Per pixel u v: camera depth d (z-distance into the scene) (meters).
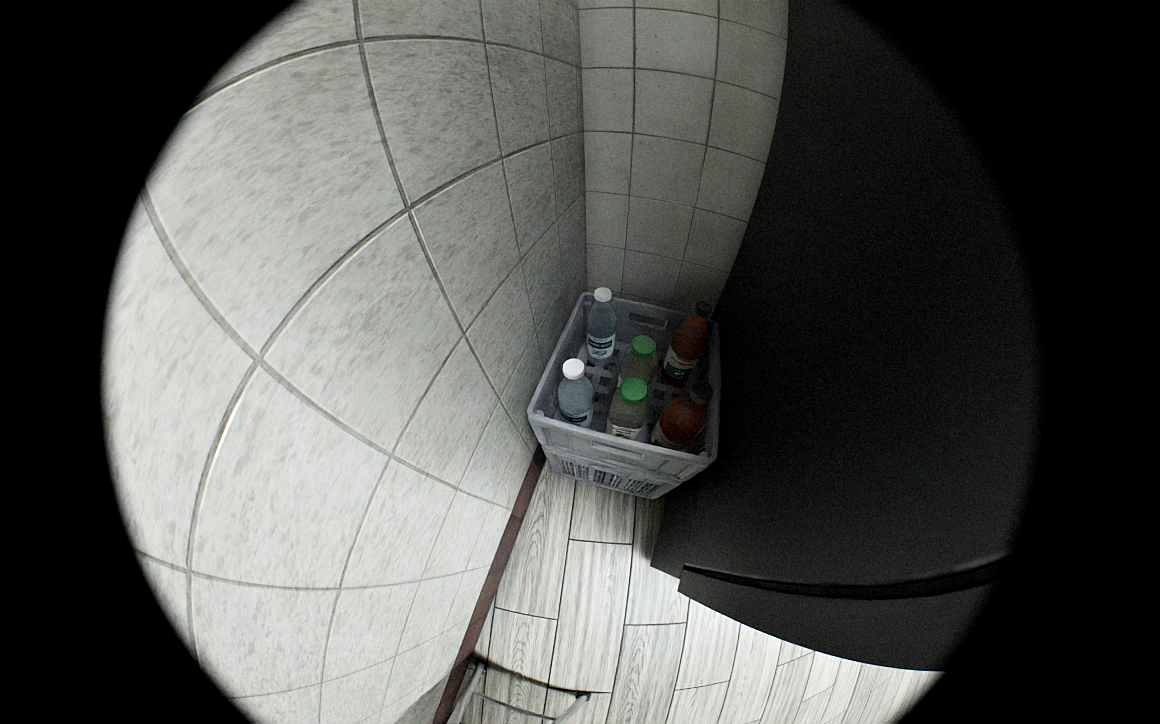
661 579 0.590
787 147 0.221
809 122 0.143
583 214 0.568
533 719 0.324
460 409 0.309
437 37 0.067
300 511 0.107
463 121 0.156
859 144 0.080
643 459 0.436
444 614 0.317
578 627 0.524
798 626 0.094
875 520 0.080
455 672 0.356
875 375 0.115
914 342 0.075
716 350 0.492
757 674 0.336
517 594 0.582
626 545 0.656
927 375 0.063
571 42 0.205
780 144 0.240
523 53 0.153
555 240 0.458
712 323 0.537
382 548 0.192
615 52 0.233
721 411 0.463
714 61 0.192
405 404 0.215
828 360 0.180
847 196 0.127
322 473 0.130
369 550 0.174
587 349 0.626
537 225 0.373
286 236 0.074
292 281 0.089
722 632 0.463
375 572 0.178
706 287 0.648
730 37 0.130
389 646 0.173
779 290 0.298
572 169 0.424
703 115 0.302
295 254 0.085
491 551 0.502
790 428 0.227
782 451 0.230
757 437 0.298
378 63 0.053
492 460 0.431
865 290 0.127
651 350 0.437
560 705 0.363
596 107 0.352
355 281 0.135
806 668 0.279
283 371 0.096
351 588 0.142
